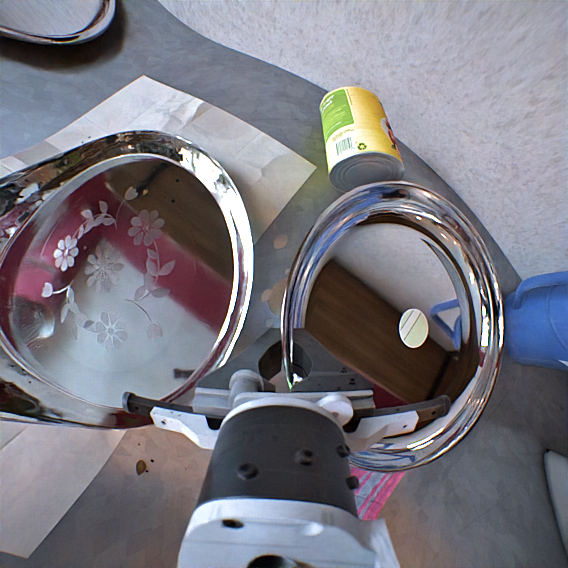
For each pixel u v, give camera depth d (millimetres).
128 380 189
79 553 151
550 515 247
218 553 50
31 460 154
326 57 266
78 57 247
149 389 192
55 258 191
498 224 310
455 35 181
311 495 54
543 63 174
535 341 244
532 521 240
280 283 239
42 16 248
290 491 54
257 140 268
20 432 156
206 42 303
